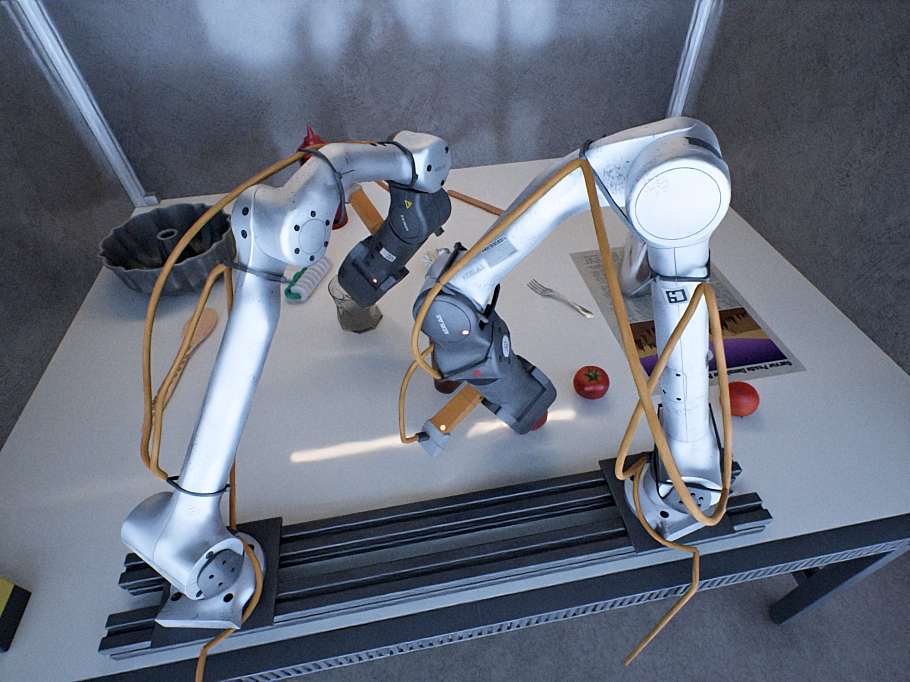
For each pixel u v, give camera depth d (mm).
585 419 799
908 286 826
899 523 673
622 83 1321
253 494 720
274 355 914
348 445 775
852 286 930
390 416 812
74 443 789
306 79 1181
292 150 1292
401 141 595
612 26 1218
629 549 619
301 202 450
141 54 1088
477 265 433
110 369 899
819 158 961
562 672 1163
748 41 1098
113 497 722
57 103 1043
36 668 573
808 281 1028
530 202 371
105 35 1053
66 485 737
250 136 1249
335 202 486
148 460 491
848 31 866
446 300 448
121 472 750
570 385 849
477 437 780
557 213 381
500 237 408
